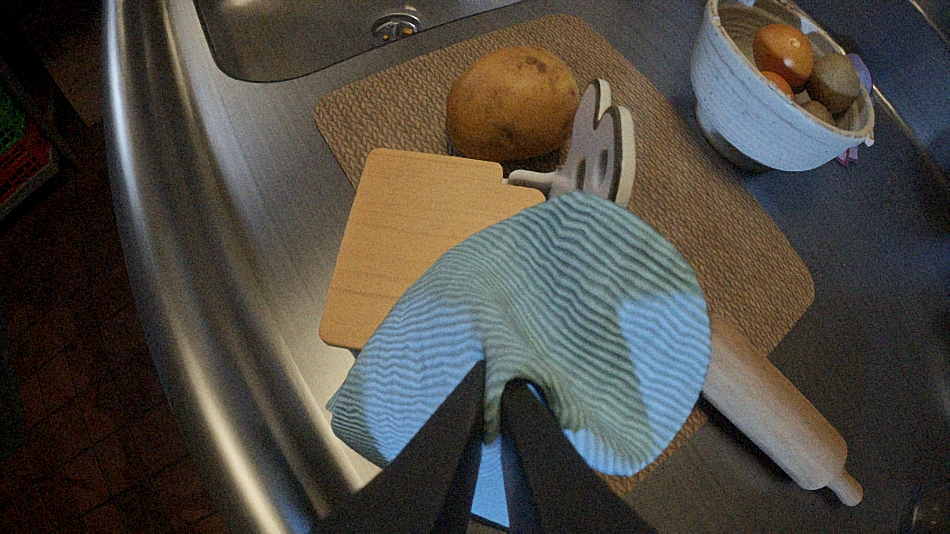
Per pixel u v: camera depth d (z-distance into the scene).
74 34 0.936
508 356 0.088
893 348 0.286
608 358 0.109
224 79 0.311
